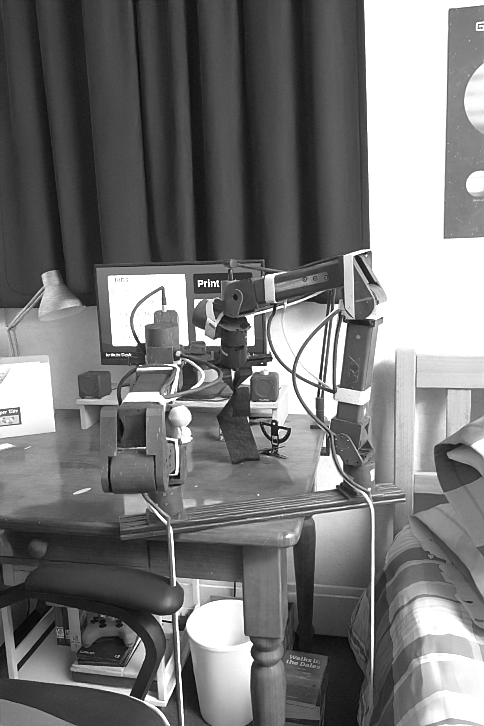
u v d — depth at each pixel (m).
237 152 1.734
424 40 1.642
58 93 1.782
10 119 1.847
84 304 1.747
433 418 1.817
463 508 1.312
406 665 1.069
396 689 1.053
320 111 1.632
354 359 1.126
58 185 1.826
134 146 1.762
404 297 1.772
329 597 1.968
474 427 1.271
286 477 1.341
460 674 0.994
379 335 1.805
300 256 1.785
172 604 1.023
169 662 1.662
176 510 1.090
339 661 1.868
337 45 1.625
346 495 1.169
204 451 1.532
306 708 1.560
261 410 1.920
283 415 1.742
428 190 1.707
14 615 2.071
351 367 1.131
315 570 1.981
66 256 1.865
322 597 1.973
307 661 1.701
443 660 1.023
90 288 1.911
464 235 1.708
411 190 1.716
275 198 1.699
